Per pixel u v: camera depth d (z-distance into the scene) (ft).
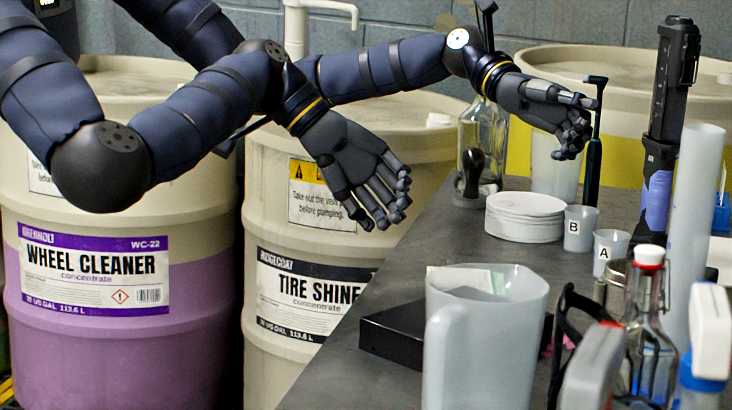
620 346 2.637
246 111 4.735
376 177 5.244
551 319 4.908
